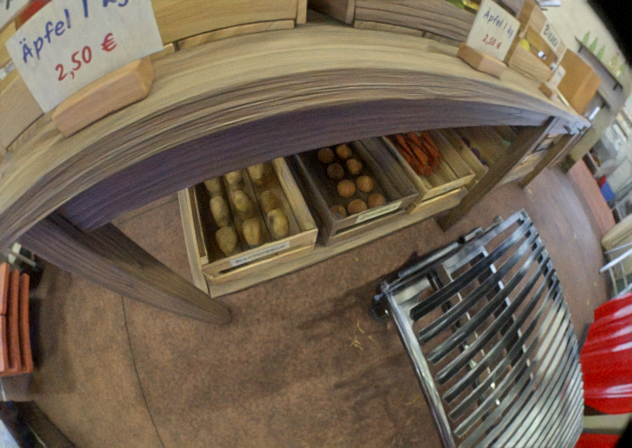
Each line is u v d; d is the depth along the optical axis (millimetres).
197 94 88
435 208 782
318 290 856
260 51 108
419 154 730
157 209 993
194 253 717
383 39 133
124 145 91
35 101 77
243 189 784
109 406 612
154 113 86
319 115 180
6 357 341
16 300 516
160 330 774
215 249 692
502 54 123
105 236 216
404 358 747
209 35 117
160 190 184
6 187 72
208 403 673
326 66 99
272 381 719
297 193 611
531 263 410
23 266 695
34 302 751
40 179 72
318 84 107
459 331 335
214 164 186
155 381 689
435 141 796
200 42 120
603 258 916
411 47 132
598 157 1441
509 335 332
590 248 961
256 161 204
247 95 99
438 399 550
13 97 57
